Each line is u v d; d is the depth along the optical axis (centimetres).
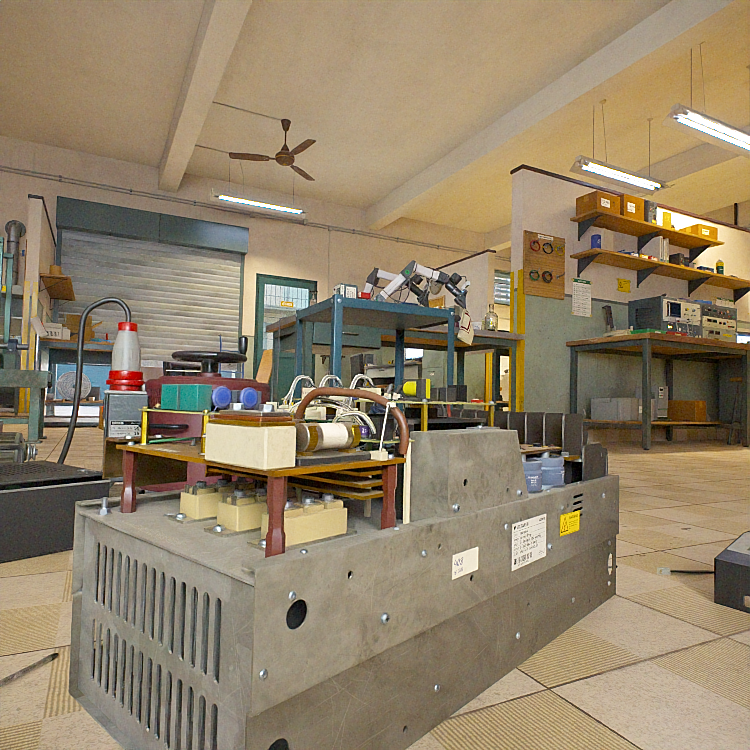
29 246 503.5
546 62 485.3
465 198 812.8
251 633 35.3
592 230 449.9
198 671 39.2
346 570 39.9
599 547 79.3
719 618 75.8
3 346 321.1
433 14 428.6
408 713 45.8
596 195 419.7
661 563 101.9
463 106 560.6
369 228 870.9
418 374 660.1
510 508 58.5
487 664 55.5
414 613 45.9
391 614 43.6
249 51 480.1
